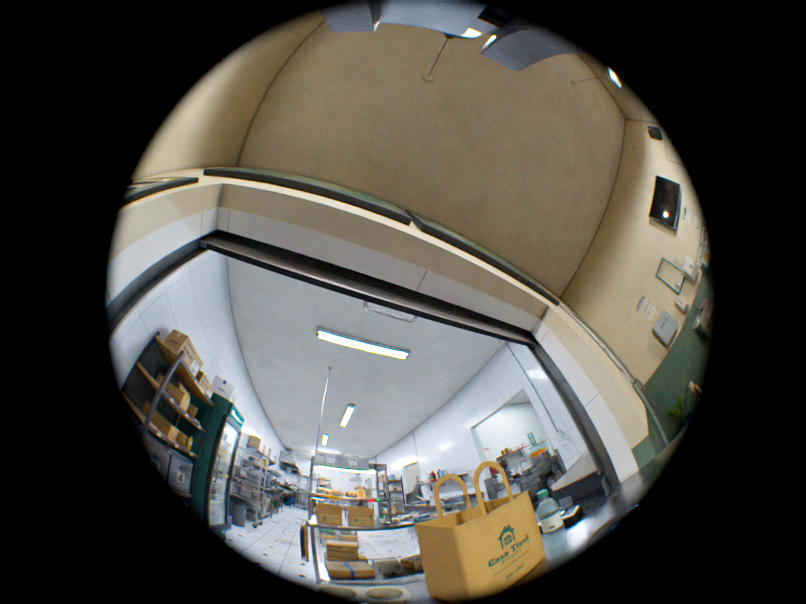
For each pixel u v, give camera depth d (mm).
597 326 1657
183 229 196
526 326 728
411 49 584
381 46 530
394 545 1228
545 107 904
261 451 2319
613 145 934
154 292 423
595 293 1780
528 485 1751
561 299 2357
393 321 2200
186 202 171
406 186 1438
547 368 640
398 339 2365
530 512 167
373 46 519
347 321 2121
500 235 1772
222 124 441
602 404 323
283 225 401
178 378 683
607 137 889
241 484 1190
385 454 5284
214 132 423
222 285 1482
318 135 1052
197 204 215
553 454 2643
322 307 1978
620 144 861
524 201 1576
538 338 696
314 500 2813
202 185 205
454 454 2687
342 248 466
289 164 1139
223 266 1418
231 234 411
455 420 3099
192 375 682
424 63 713
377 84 841
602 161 1166
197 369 797
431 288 566
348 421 3682
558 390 527
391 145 1217
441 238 636
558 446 1234
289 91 679
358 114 1006
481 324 640
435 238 620
